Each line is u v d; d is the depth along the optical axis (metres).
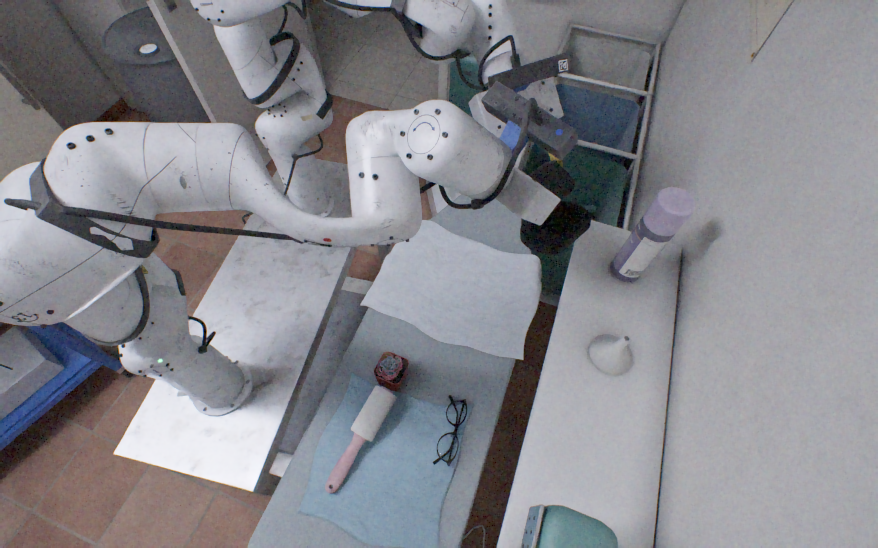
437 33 0.631
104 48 1.852
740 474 0.466
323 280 1.060
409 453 0.886
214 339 0.977
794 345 0.449
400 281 1.098
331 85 2.891
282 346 0.970
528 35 2.018
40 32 2.189
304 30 2.404
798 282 0.475
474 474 0.868
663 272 0.815
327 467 0.871
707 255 0.728
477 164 0.423
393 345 1.009
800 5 0.689
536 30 1.987
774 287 0.515
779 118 0.637
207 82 1.917
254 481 0.828
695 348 0.662
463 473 0.869
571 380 0.706
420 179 2.459
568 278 0.806
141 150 0.373
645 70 1.787
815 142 0.528
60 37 2.278
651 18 1.781
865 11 0.515
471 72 2.023
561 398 0.690
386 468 0.871
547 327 1.990
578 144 1.494
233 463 0.844
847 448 0.349
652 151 1.391
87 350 1.605
